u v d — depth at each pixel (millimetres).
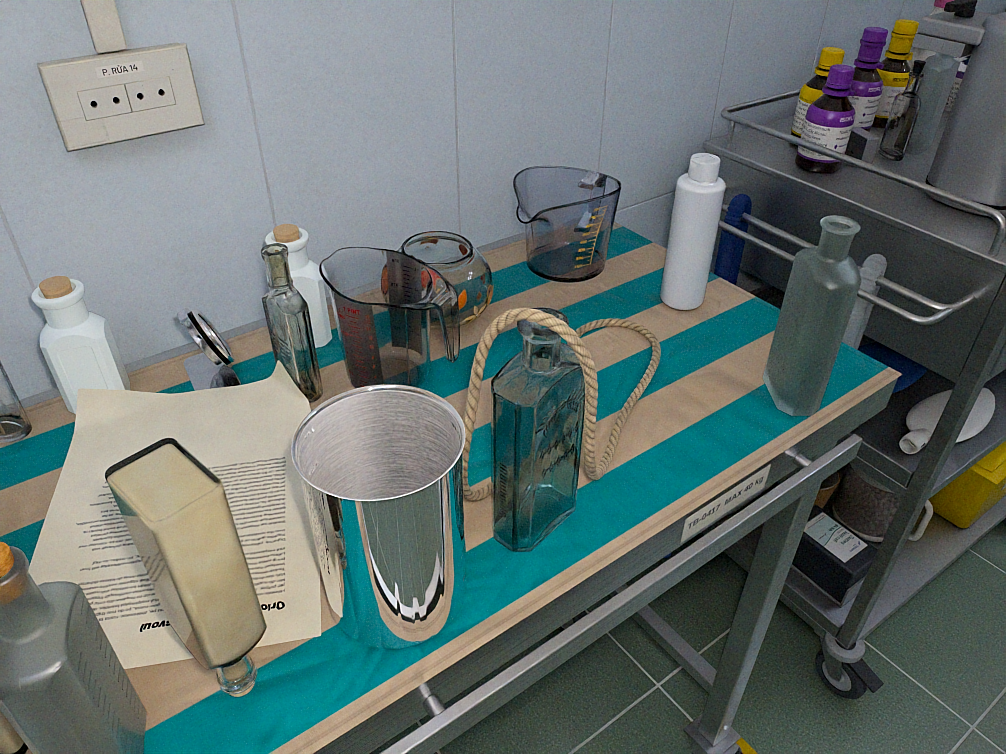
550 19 942
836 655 1297
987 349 921
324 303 758
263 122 789
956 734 1337
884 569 1172
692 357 775
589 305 854
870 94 1139
